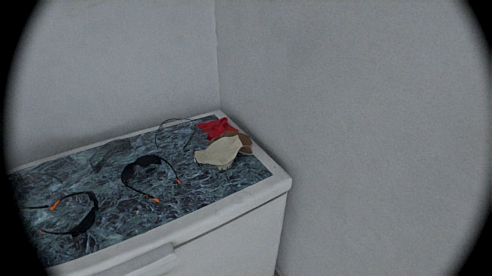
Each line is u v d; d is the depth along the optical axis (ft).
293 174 2.543
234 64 3.042
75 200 1.927
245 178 2.249
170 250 1.654
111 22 2.496
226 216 1.954
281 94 2.311
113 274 1.454
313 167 2.195
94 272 1.431
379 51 1.310
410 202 1.387
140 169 2.333
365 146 1.602
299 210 2.649
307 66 1.882
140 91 3.092
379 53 1.314
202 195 2.054
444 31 0.966
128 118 3.174
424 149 1.229
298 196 2.582
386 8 1.187
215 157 2.441
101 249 1.549
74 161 2.400
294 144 2.362
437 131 1.138
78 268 1.396
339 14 1.469
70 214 1.789
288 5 1.856
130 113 3.157
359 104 1.550
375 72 1.375
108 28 2.509
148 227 1.747
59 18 2.156
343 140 1.770
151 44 2.879
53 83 2.426
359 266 1.977
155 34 2.846
